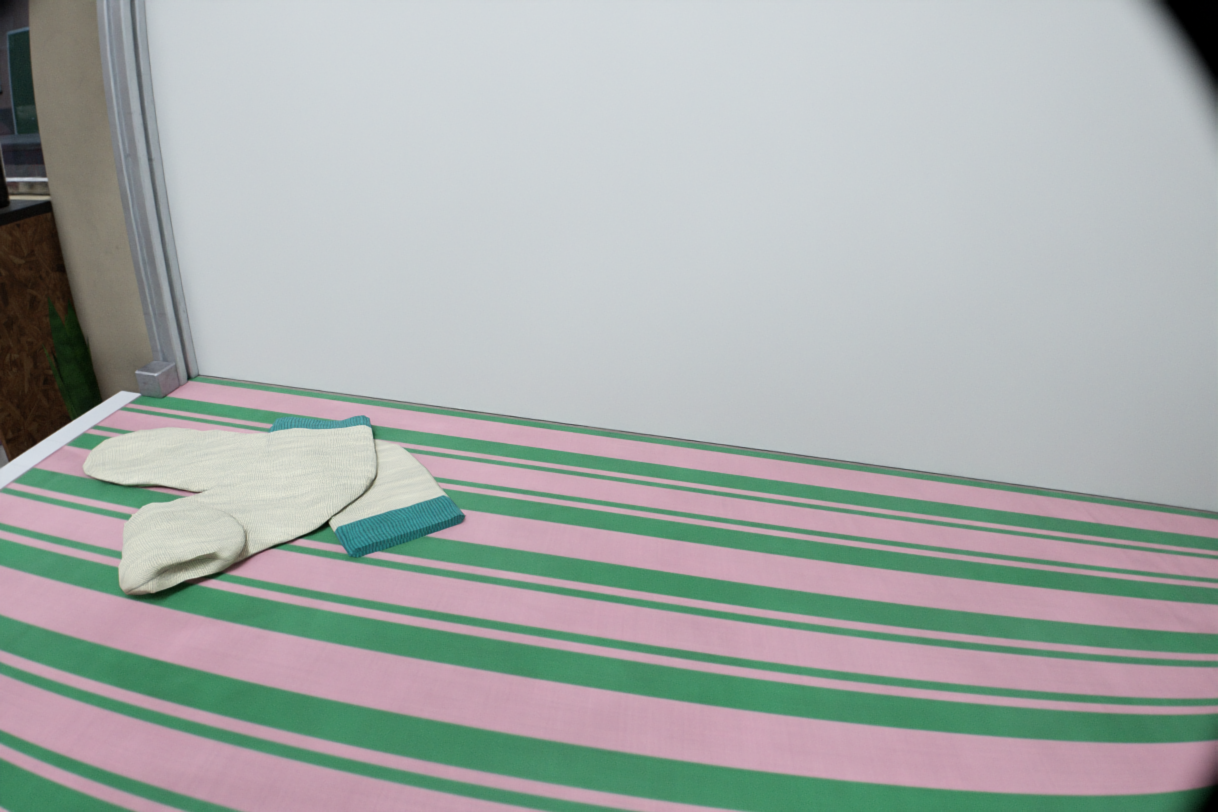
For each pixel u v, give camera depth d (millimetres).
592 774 306
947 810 296
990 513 543
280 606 382
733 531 491
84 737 286
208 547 386
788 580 446
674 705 346
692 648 383
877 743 331
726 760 318
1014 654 394
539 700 341
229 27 481
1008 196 473
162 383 594
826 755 323
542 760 310
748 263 527
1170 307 491
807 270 524
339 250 565
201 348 632
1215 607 442
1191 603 446
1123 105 425
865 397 571
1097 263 486
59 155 1339
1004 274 502
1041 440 567
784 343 556
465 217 538
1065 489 588
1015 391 549
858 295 528
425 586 410
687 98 473
